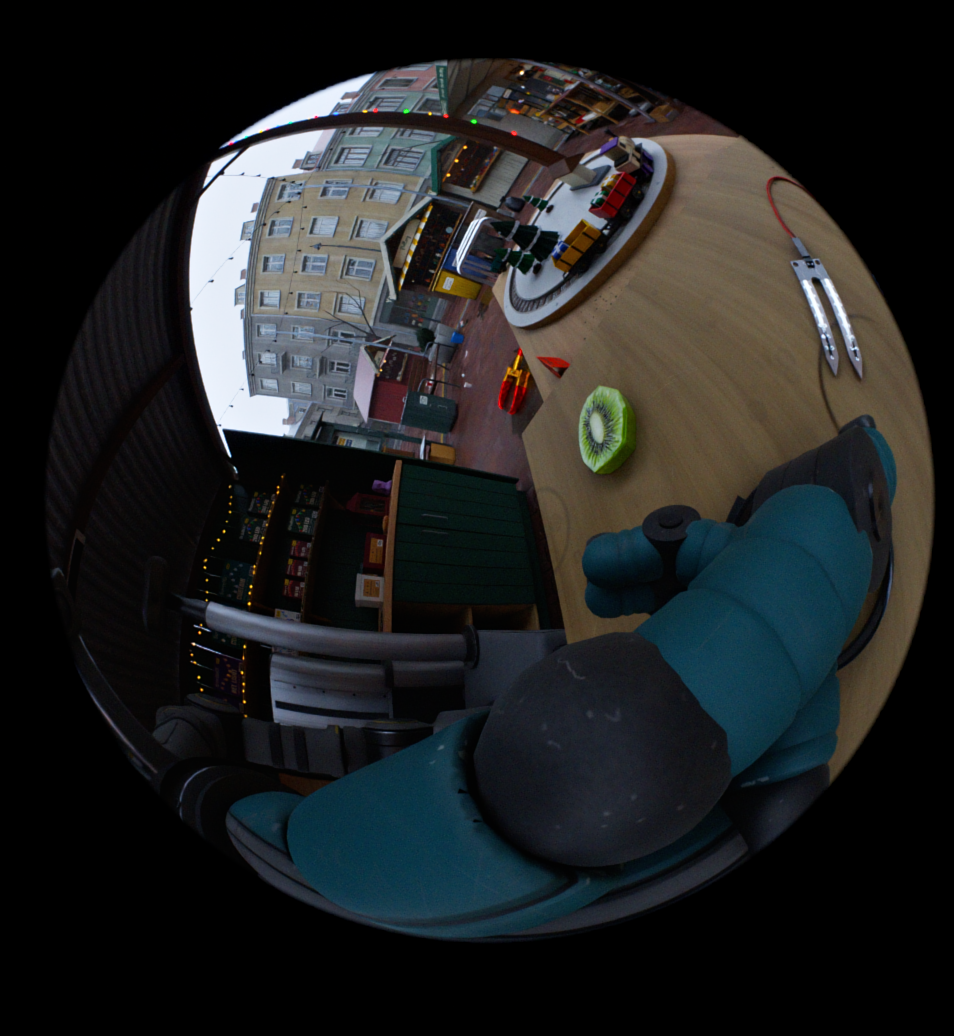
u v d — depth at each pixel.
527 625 1.463
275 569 1.378
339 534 1.708
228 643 0.877
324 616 1.382
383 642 0.411
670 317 0.113
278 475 1.584
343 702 0.387
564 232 0.375
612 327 0.159
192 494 1.091
